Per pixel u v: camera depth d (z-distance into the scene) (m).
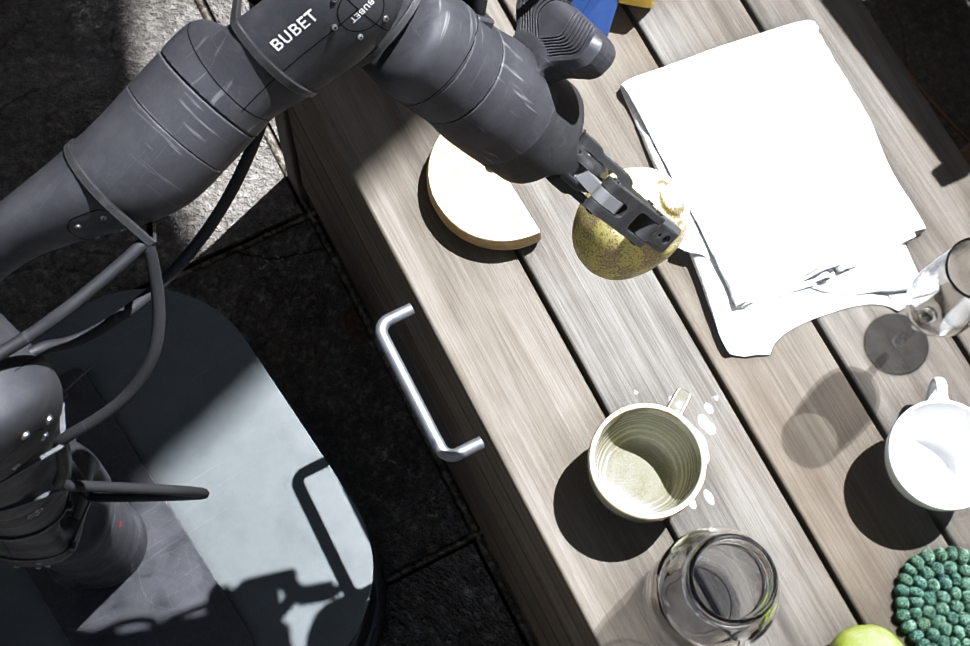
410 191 1.421
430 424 1.358
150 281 0.858
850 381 1.389
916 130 1.458
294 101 0.840
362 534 1.565
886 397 1.377
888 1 2.110
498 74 0.900
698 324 1.392
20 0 2.064
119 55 2.045
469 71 0.883
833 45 1.482
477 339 1.380
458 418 1.538
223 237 1.973
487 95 0.899
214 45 0.811
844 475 1.355
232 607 1.529
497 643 1.831
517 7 0.958
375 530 1.866
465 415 1.481
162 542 1.545
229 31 0.806
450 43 0.869
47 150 2.000
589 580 1.319
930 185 1.441
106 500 1.240
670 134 1.436
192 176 0.833
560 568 1.322
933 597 1.313
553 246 1.410
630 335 1.387
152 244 0.848
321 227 1.987
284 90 0.828
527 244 1.394
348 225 1.672
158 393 1.602
